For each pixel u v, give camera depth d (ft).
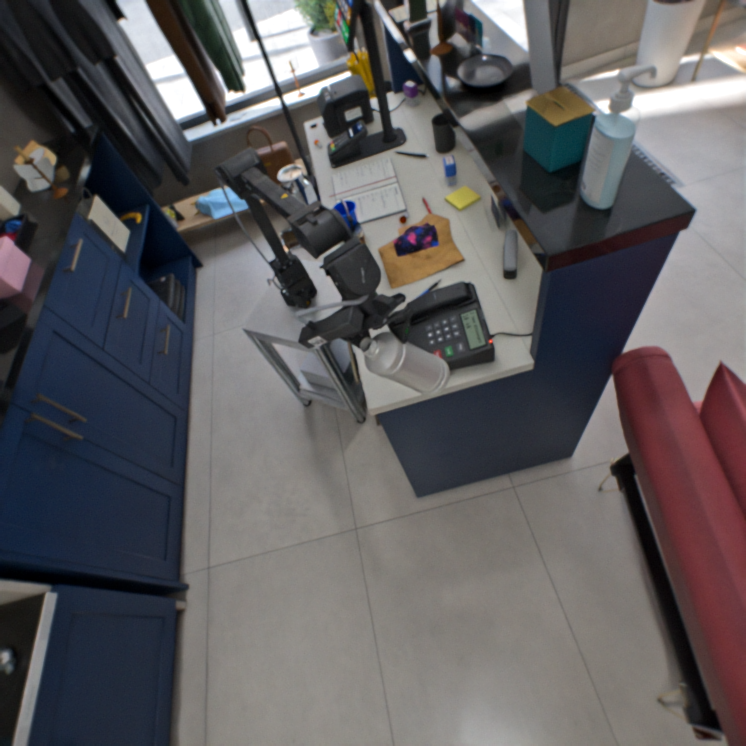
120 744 3.696
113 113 6.778
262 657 4.688
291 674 4.540
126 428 5.011
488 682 4.127
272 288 4.987
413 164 4.673
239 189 3.055
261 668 4.634
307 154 9.540
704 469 2.504
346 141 4.864
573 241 2.215
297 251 8.259
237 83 6.493
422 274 3.757
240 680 4.620
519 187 2.529
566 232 2.258
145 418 5.414
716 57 8.449
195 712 4.558
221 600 5.111
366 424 5.915
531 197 2.461
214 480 6.001
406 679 4.287
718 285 5.801
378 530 5.120
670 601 3.664
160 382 5.937
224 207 8.543
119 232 6.686
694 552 2.368
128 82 6.342
